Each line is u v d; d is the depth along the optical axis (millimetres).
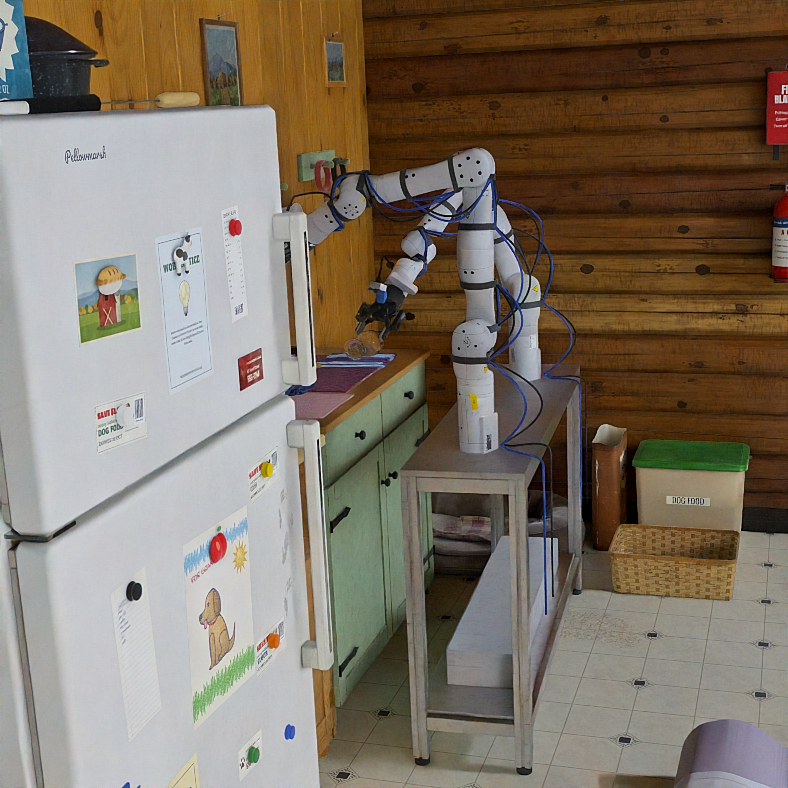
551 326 4794
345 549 3417
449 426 3384
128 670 1611
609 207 4624
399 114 4775
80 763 1509
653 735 3288
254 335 1961
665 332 4675
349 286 4670
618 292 4695
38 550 1446
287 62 4040
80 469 1488
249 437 1954
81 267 1476
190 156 1736
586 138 4587
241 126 1893
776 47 4314
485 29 4599
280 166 4010
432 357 4971
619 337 4730
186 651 1767
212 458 1830
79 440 1484
